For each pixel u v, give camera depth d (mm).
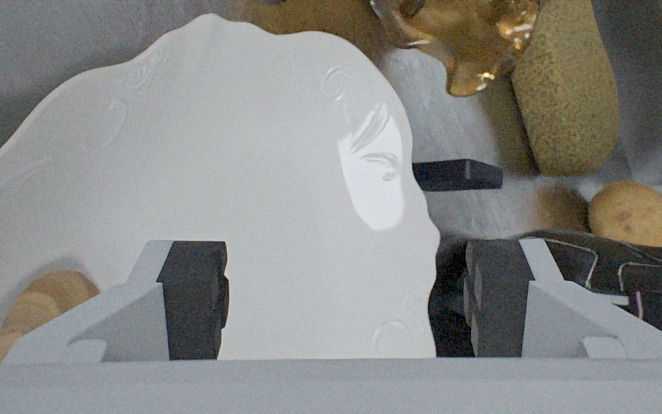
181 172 336
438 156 498
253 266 362
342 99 390
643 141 706
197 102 334
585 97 571
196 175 342
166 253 138
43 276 278
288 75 364
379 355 400
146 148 318
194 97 331
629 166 726
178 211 333
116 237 310
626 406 90
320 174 398
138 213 318
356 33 447
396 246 413
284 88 368
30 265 279
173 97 320
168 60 306
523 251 141
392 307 407
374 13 462
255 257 363
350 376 94
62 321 117
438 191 477
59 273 281
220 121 350
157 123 319
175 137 331
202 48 319
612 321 119
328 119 392
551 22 542
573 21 566
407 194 412
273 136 377
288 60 358
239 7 382
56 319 118
